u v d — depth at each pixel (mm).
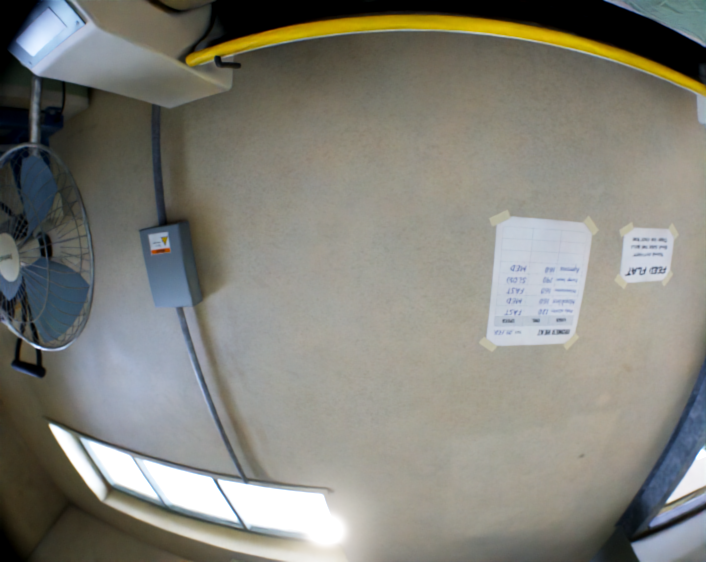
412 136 530
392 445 784
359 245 600
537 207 579
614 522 1060
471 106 511
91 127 454
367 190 564
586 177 556
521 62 476
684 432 820
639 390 758
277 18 288
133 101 452
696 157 526
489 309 652
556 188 566
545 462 838
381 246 602
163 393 727
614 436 821
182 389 720
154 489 1117
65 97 341
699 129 499
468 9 284
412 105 509
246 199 558
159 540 1153
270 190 555
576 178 558
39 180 220
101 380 719
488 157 545
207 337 663
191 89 360
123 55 195
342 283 626
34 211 209
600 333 683
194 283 593
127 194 530
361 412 741
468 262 617
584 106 503
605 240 603
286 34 263
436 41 463
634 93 484
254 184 549
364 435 769
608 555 1083
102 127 460
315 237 592
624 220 587
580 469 867
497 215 583
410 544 995
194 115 486
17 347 399
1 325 638
